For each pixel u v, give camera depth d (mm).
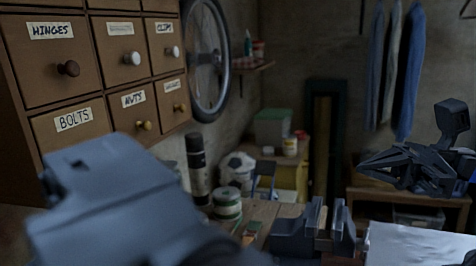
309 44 2230
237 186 1553
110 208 140
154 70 802
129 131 727
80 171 167
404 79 1886
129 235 127
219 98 1439
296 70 2321
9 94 471
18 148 509
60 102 553
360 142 2390
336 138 2381
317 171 2327
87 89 603
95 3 606
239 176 1535
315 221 719
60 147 555
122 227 131
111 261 117
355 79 2233
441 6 1939
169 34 856
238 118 2009
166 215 136
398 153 531
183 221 134
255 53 1856
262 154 1807
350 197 2158
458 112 477
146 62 769
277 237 775
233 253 130
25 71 486
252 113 2292
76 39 571
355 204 2524
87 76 600
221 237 126
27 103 492
